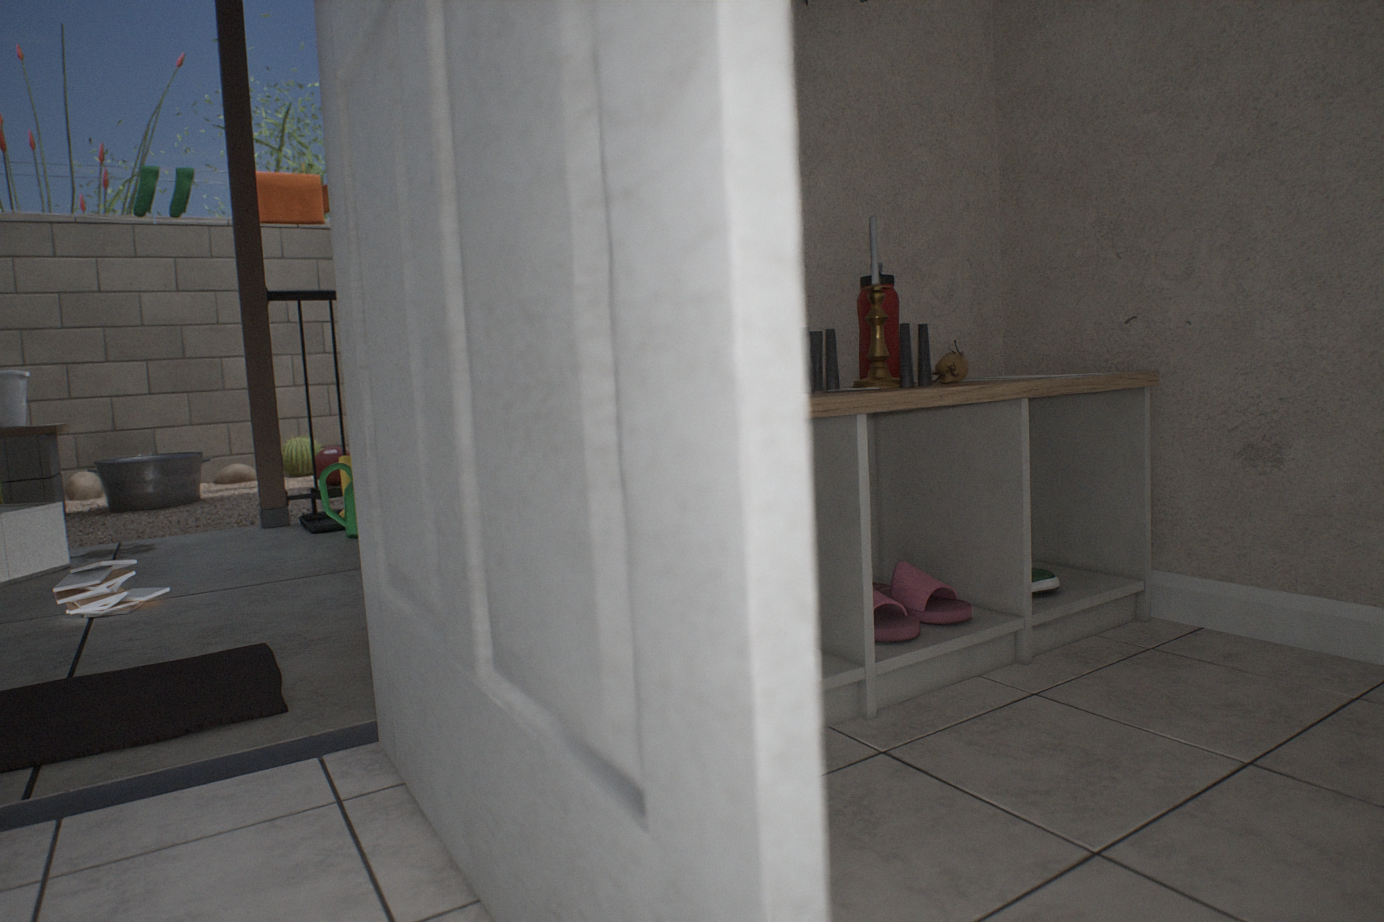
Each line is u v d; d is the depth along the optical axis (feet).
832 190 5.069
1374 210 3.990
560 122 1.570
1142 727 3.631
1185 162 4.734
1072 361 5.476
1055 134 5.408
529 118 1.692
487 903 2.527
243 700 4.469
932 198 5.505
